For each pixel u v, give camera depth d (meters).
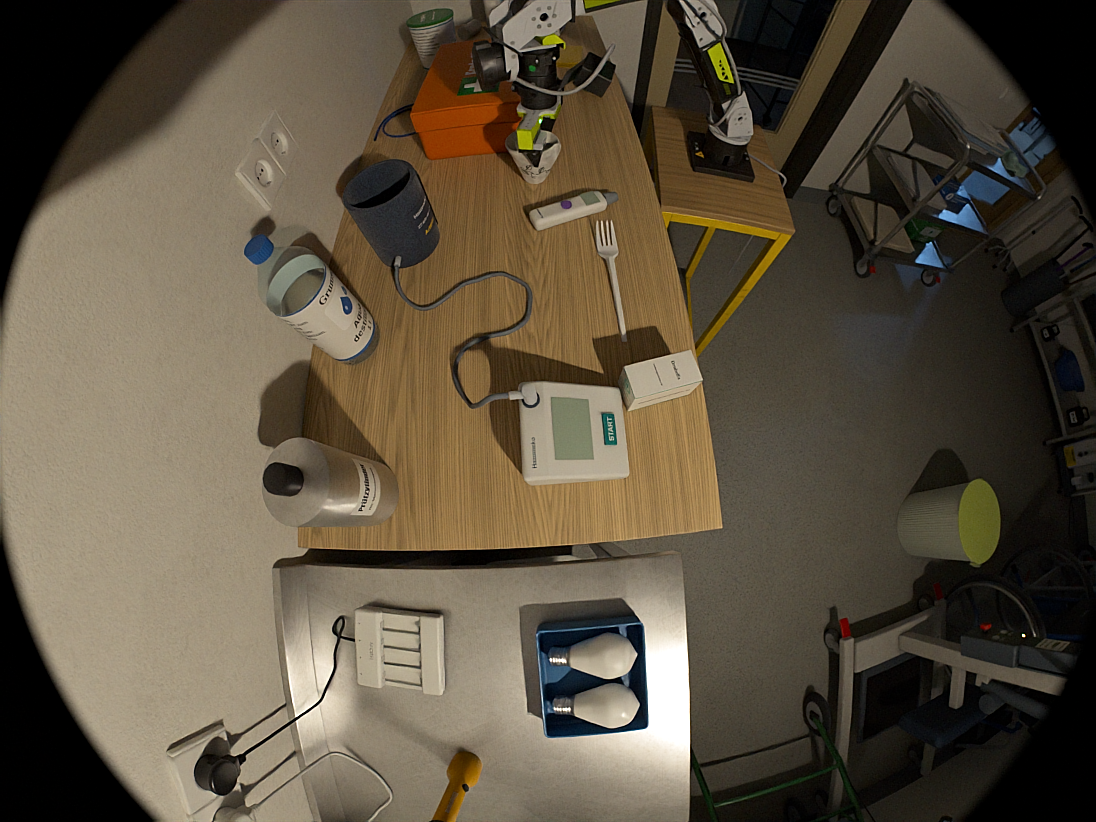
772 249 0.720
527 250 0.582
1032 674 0.445
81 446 0.170
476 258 0.580
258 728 0.296
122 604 0.184
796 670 1.176
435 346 0.541
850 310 1.568
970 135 0.752
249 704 0.298
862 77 0.949
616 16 0.893
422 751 0.396
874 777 0.992
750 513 1.342
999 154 0.797
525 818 0.369
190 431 0.300
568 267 0.573
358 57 0.569
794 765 1.058
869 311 1.570
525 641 0.440
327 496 0.322
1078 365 1.173
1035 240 1.374
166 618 0.228
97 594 0.162
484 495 0.488
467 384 0.526
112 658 0.156
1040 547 0.942
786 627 1.224
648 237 0.589
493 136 0.604
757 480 1.373
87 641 0.138
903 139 1.199
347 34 0.502
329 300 0.401
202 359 0.319
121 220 0.190
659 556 0.466
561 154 0.645
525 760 0.395
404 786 0.379
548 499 0.486
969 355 1.517
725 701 1.159
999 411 1.429
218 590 0.306
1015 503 1.290
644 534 0.473
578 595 0.455
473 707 0.416
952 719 0.646
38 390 0.129
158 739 0.166
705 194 0.670
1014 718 0.619
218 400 0.344
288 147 0.416
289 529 0.457
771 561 1.293
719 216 0.660
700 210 0.658
